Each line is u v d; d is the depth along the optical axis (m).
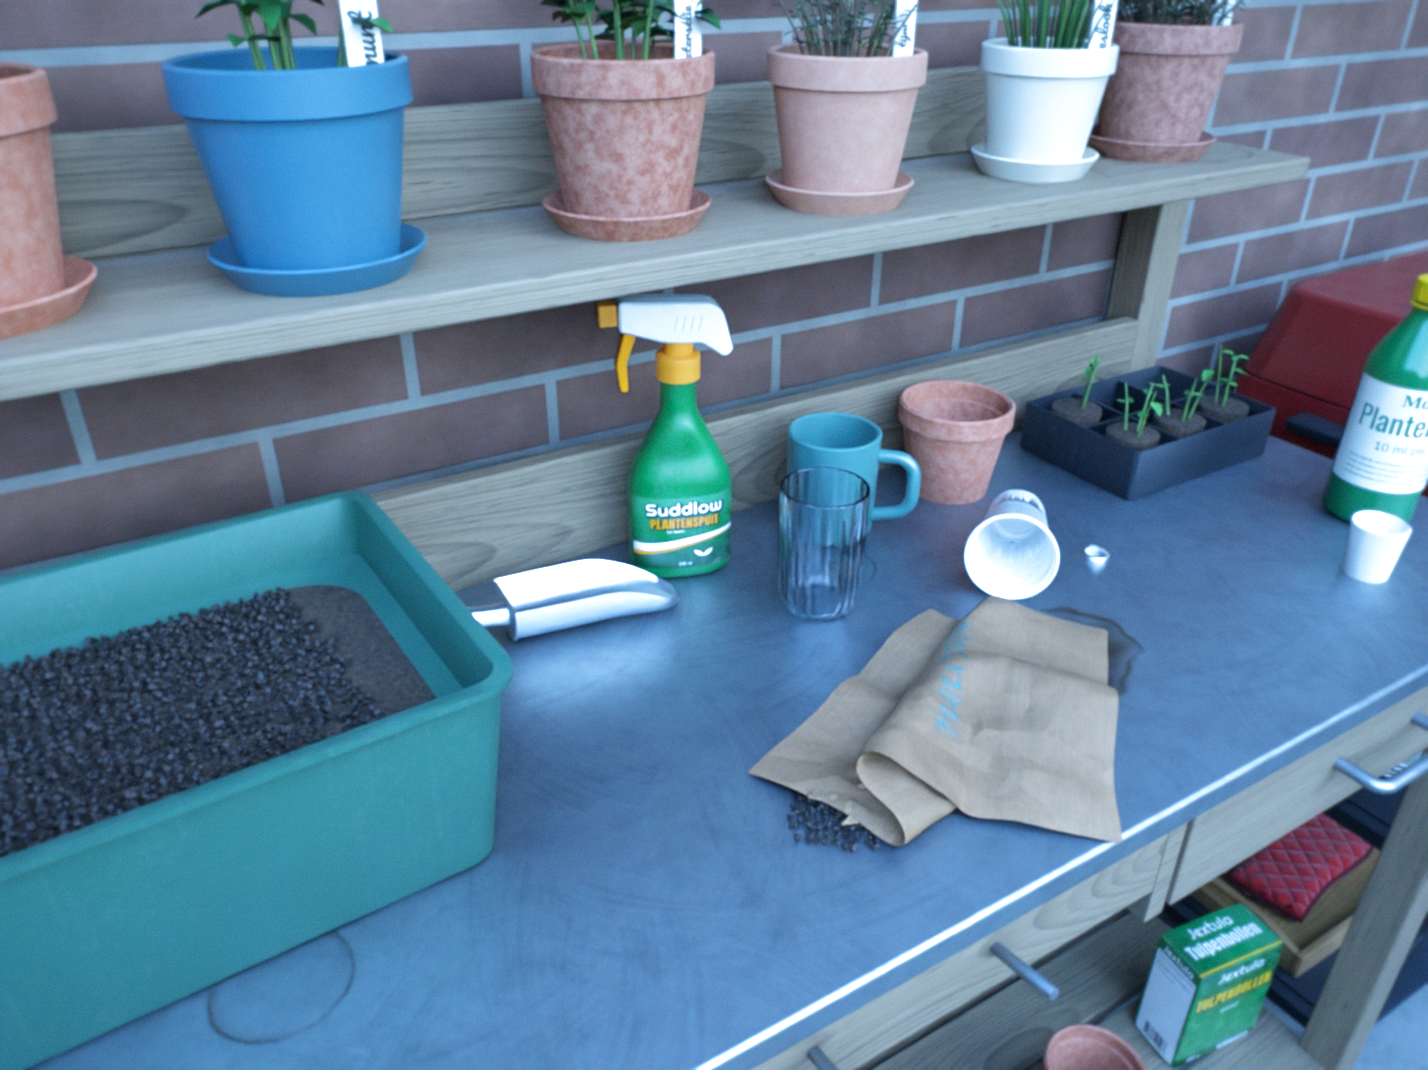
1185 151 0.922
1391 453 0.909
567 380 0.880
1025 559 0.889
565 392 0.884
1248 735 0.704
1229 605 0.838
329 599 0.682
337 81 0.537
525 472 0.840
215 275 0.624
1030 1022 1.243
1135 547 0.915
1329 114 1.256
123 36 0.630
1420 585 0.865
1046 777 0.649
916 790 0.629
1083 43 0.876
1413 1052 1.455
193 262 0.647
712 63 0.674
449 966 0.546
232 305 0.576
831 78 0.707
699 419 0.821
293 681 0.608
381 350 0.789
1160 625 0.814
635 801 0.648
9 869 0.430
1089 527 0.945
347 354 0.777
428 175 0.734
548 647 0.785
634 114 0.651
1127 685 0.750
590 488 0.878
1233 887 1.484
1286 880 1.460
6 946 0.453
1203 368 1.341
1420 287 0.870
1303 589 0.859
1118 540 0.926
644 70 0.636
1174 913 1.465
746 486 0.965
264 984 0.536
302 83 0.530
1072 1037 1.147
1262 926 1.178
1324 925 1.429
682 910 0.577
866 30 0.887
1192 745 0.695
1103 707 0.686
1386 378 0.892
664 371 0.793
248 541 0.682
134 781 0.532
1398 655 0.782
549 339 0.856
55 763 0.549
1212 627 0.812
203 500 0.768
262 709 0.579
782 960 0.550
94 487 0.726
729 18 0.821
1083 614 0.825
